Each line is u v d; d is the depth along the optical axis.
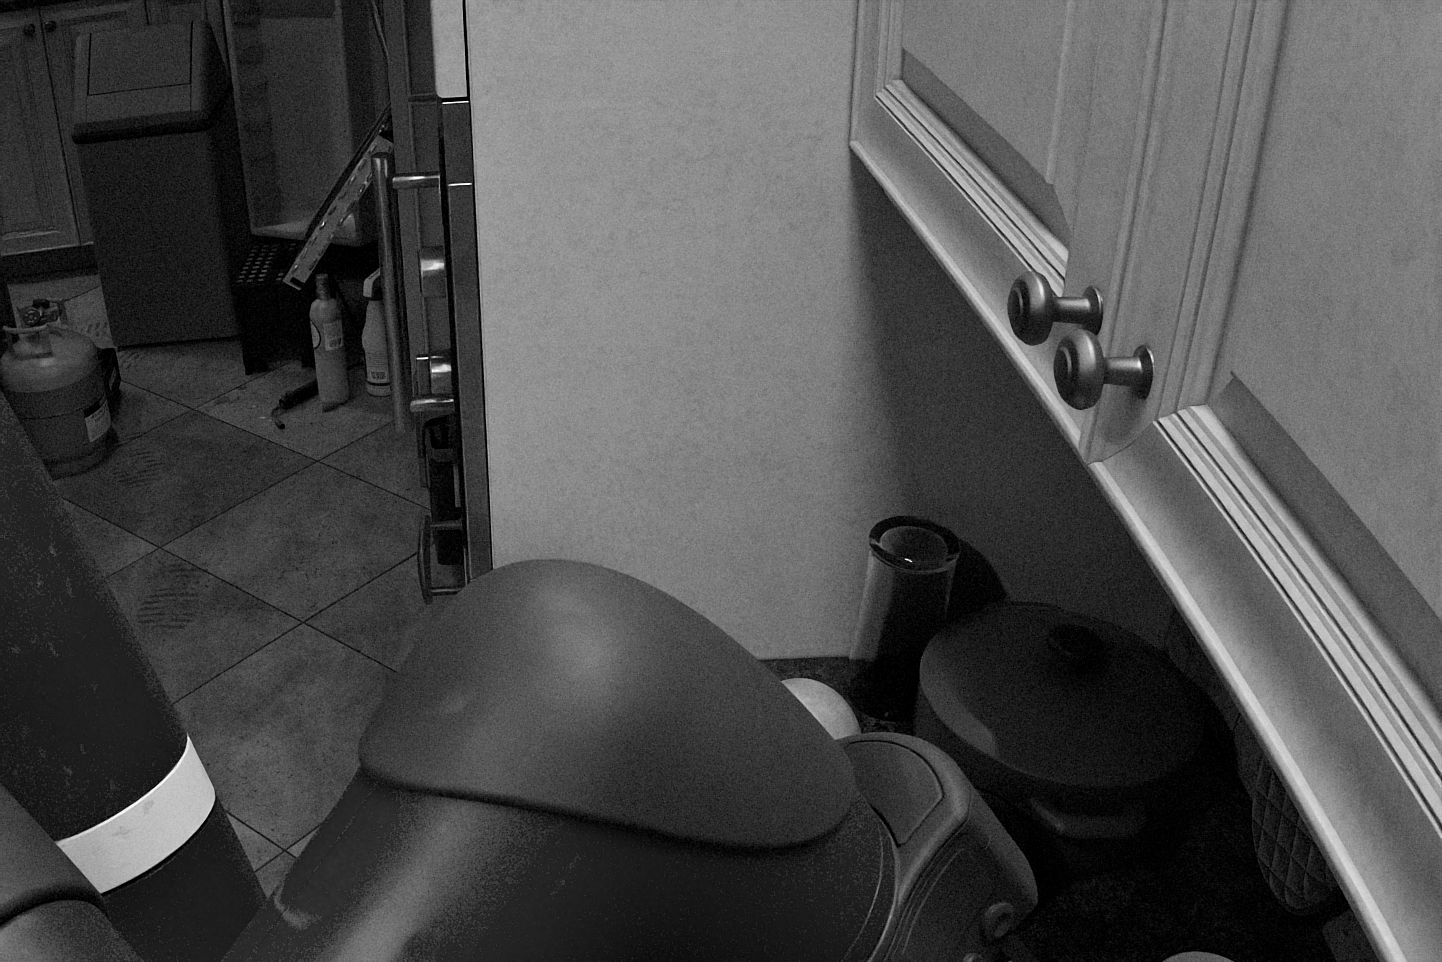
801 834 0.352
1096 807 1.022
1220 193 0.471
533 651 0.325
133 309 3.720
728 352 1.060
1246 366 0.474
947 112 0.765
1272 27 0.414
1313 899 0.978
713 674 0.338
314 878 0.346
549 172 0.952
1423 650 0.404
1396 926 0.423
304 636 2.864
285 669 2.795
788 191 0.965
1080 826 1.000
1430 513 0.378
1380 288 0.381
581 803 0.323
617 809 0.325
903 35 0.788
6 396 3.218
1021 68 0.626
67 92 3.777
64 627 0.599
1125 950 1.037
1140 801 1.019
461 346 1.052
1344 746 0.448
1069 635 1.045
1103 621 1.132
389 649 2.823
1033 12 0.597
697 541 1.184
